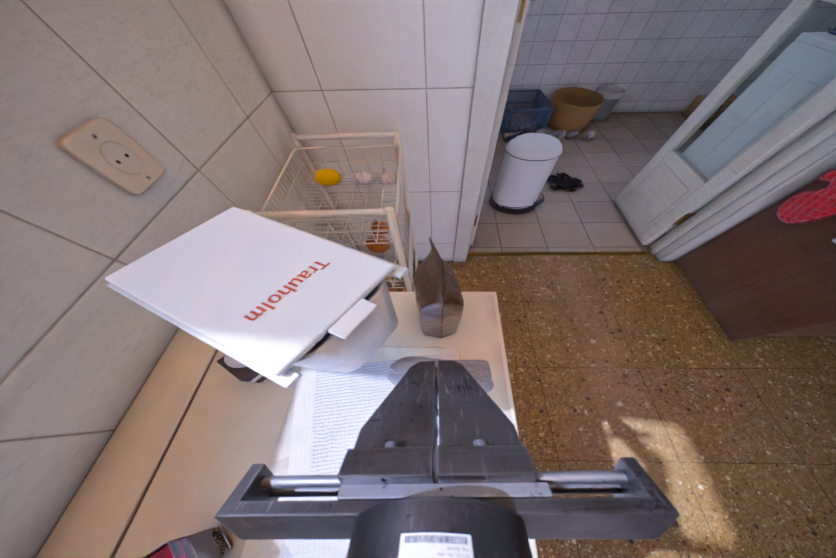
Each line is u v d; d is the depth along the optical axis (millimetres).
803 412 949
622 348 1101
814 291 863
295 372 129
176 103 398
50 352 268
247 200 548
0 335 238
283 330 136
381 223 872
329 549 254
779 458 871
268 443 308
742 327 1066
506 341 1129
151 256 168
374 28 522
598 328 1155
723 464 865
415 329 390
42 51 263
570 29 1852
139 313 349
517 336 1141
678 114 2337
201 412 329
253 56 566
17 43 247
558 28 1848
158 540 262
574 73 2102
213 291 151
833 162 795
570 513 82
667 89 2205
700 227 1152
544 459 883
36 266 259
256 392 342
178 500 280
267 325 138
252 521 89
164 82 381
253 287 152
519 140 1272
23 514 251
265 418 324
